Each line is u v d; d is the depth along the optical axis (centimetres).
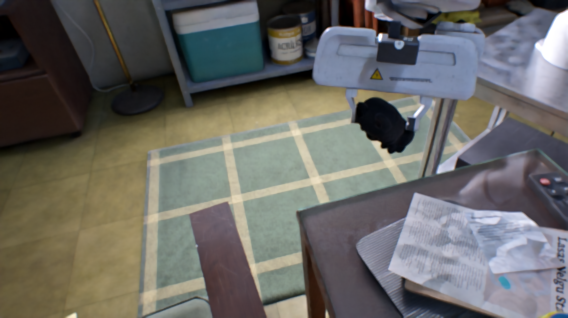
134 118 177.6
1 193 146.0
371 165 144.0
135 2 178.2
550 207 53.6
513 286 45.4
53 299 111.5
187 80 181.1
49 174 152.3
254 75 180.6
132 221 131.5
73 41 182.3
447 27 44.9
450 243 50.3
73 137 168.9
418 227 52.6
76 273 117.5
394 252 49.8
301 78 194.7
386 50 39.4
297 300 106.5
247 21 164.6
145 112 180.7
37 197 143.1
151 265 117.5
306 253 60.4
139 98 184.2
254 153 153.3
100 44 186.5
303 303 105.7
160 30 189.8
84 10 174.7
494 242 50.0
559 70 82.6
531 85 79.0
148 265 117.6
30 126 155.1
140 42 191.0
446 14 189.2
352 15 187.5
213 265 52.2
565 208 52.2
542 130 153.2
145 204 136.5
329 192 135.2
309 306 73.9
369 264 49.3
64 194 143.4
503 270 46.9
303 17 186.1
